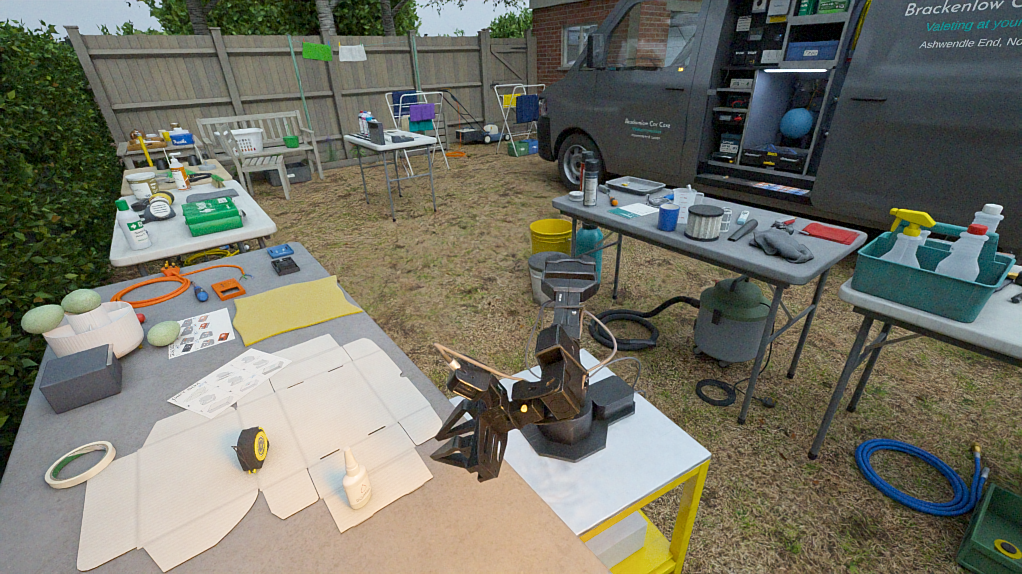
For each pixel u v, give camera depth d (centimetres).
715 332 204.1
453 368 53.7
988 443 170.0
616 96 408.3
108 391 97.0
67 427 89.5
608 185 240.9
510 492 73.0
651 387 204.6
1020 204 225.9
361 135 444.5
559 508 86.1
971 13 222.9
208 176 294.8
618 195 227.9
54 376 92.6
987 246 114.3
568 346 60.5
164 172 313.1
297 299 135.2
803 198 312.3
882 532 140.0
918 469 160.4
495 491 73.3
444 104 805.3
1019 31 211.9
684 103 358.2
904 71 245.8
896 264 119.8
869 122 262.9
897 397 194.2
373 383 98.6
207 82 587.2
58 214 261.6
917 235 119.6
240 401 94.5
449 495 72.8
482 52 803.9
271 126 588.1
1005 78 217.4
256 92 624.5
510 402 58.6
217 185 266.3
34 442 86.1
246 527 68.8
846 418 184.0
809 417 182.1
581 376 60.1
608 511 85.2
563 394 53.9
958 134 235.4
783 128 360.8
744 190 343.5
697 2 754.8
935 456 161.9
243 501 72.6
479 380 54.3
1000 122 222.1
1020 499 136.1
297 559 64.1
